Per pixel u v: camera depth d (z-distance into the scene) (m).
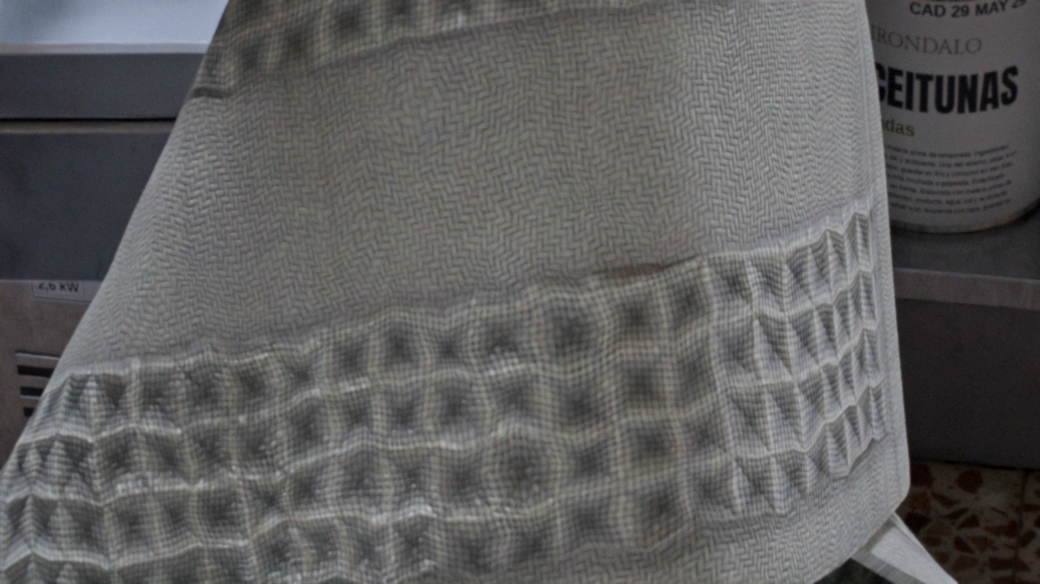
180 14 0.616
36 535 0.410
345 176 0.376
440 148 0.370
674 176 0.373
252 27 0.381
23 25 0.616
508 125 0.368
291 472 0.388
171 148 0.392
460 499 0.377
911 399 1.950
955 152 1.856
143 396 0.395
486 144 0.369
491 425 0.374
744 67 0.380
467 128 0.369
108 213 0.631
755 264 0.381
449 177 0.371
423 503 0.379
